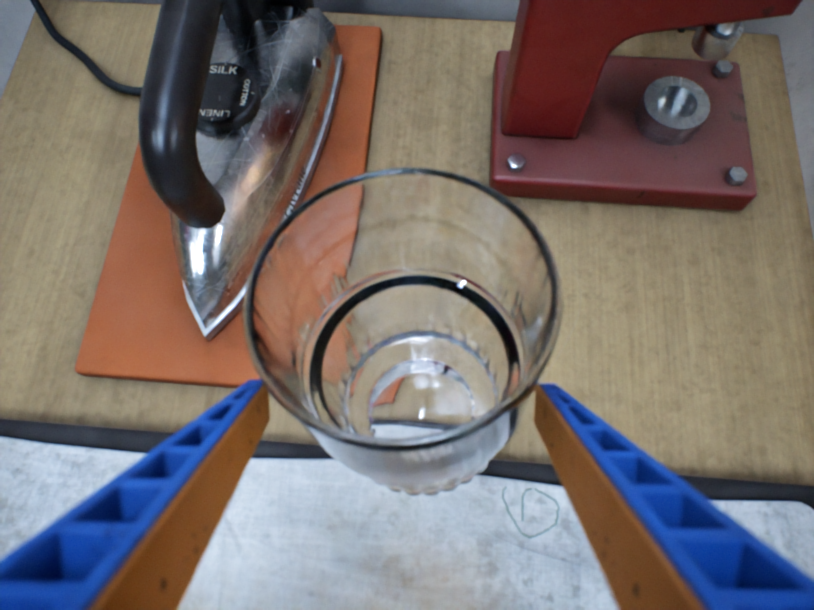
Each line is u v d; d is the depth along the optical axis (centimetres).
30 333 38.9
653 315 38.6
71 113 45.0
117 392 37.5
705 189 39.2
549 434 14.1
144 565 8.2
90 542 8.4
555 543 32.5
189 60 29.1
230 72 36.1
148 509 9.0
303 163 39.5
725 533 8.5
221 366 36.7
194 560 10.1
